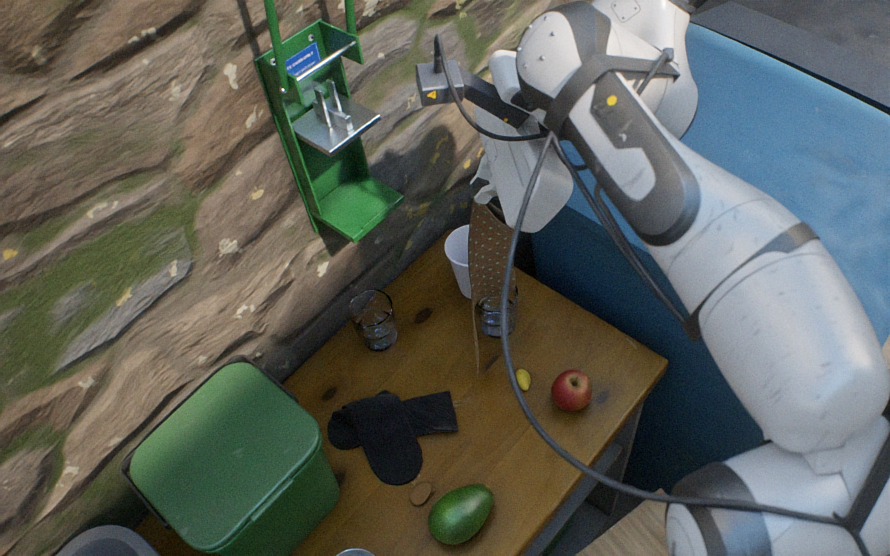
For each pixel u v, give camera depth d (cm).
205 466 80.5
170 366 88.0
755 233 45.4
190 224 79.3
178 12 63.2
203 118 73.0
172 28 63.7
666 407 139.7
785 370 41.5
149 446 81.9
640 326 124.2
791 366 41.3
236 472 80.1
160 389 88.4
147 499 82.7
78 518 85.7
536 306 118.2
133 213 71.5
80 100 59.4
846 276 96.1
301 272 101.4
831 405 40.1
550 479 100.7
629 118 49.3
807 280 43.0
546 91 55.3
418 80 66.1
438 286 120.9
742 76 123.1
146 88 64.9
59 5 52.8
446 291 120.3
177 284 82.3
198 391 86.4
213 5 66.1
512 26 111.6
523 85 57.7
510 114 71.7
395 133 102.6
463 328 115.9
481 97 68.5
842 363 40.2
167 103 68.0
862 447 43.9
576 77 52.1
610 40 54.5
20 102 54.4
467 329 115.8
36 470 75.9
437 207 122.7
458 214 129.7
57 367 72.2
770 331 42.5
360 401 105.5
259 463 80.8
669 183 46.6
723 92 120.1
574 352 113.0
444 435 104.9
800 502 42.6
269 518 82.8
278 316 102.1
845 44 130.6
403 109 101.1
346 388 109.6
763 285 43.7
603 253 115.5
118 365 80.1
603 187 51.0
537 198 71.3
